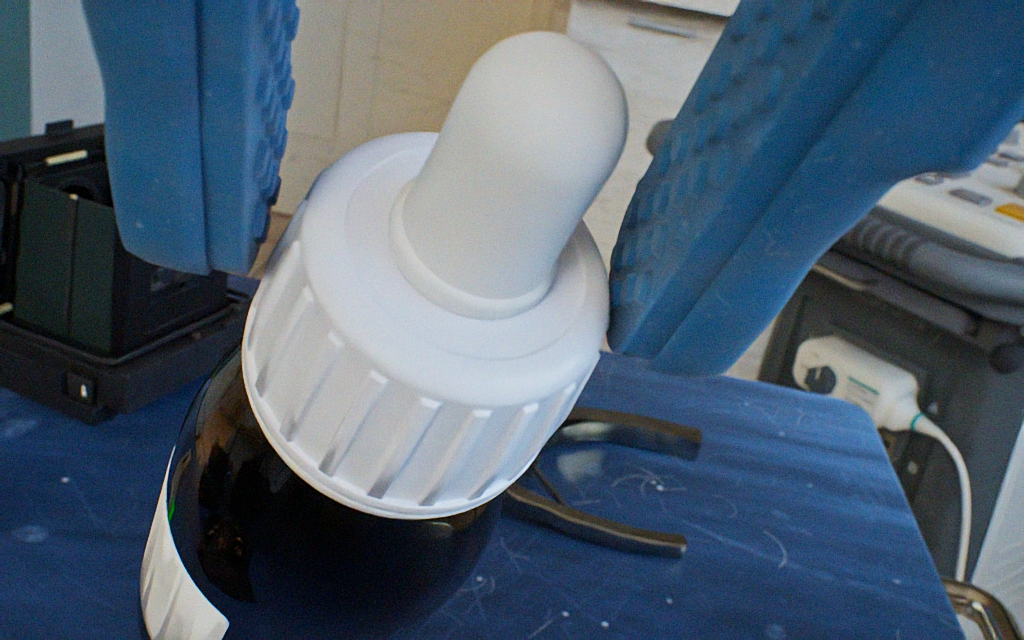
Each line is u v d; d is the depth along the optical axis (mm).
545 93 73
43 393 421
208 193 80
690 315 87
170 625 132
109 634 313
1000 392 1148
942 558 1220
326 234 86
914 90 62
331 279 85
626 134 78
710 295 84
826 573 406
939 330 1188
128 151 77
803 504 451
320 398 89
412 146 95
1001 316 936
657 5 2127
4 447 392
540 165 74
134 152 77
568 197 77
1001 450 1169
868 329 1283
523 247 81
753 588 389
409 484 94
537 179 75
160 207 81
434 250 84
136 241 87
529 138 73
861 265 1093
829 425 528
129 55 68
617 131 76
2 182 422
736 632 363
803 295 1338
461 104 77
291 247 88
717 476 461
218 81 69
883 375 1213
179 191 79
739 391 548
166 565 125
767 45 70
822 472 481
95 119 2654
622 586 376
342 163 92
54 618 315
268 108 78
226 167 77
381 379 84
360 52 2803
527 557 383
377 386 84
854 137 66
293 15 80
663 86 2183
